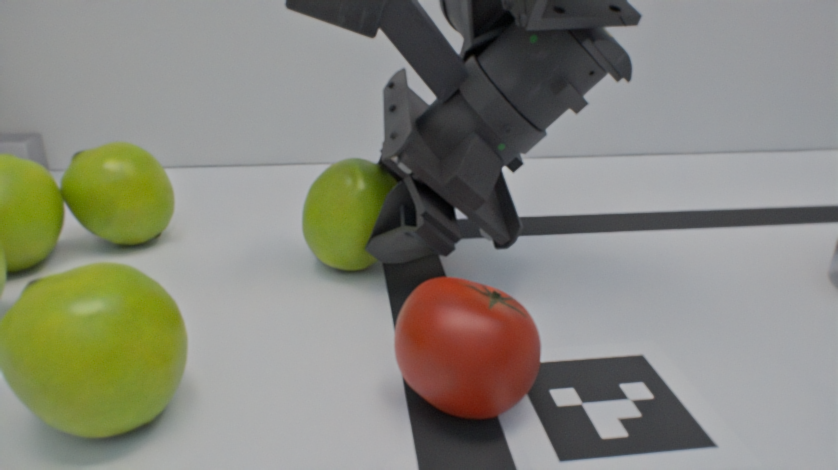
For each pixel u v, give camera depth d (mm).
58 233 409
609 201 545
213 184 571
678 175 613
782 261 440
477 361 254
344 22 314
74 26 556
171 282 399
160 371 256
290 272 414
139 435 273
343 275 411
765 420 287
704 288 402
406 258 374
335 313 367
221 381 307
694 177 608
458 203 346
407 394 300
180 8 561
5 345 240
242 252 441
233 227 481
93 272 256
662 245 462
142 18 560
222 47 578
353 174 383
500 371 256
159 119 595
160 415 284
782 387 310
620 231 484
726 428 282
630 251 452
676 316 370
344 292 390
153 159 438
